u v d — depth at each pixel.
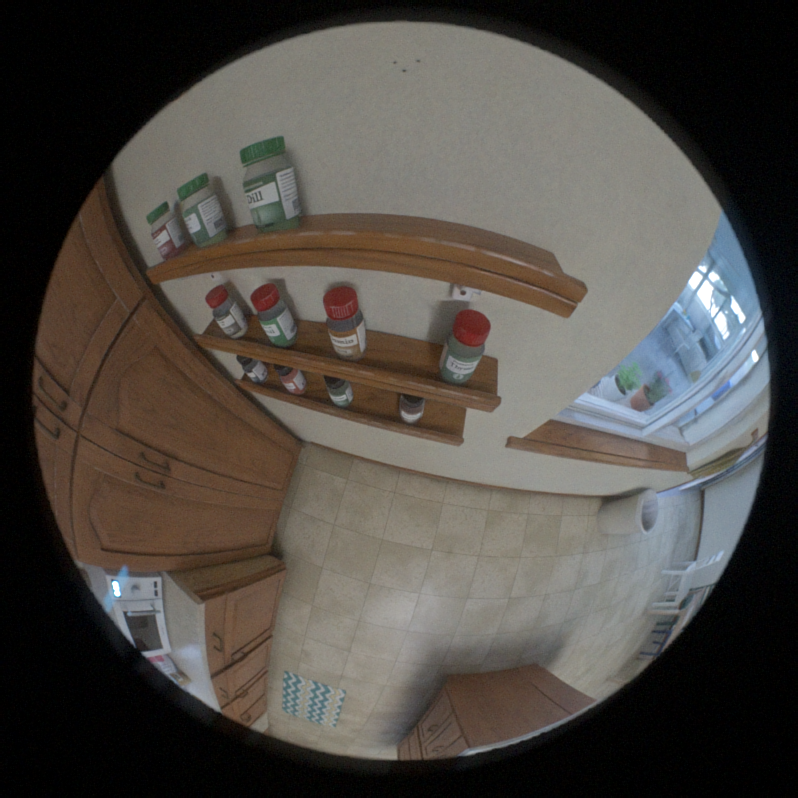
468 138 0.096
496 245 0.152
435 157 0.120
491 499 1.297
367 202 0.170
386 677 0.639
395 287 0.261
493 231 0.169
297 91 0.051
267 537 0.984
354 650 0.767
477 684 0.487
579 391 0.327
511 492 1.313
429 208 0.166
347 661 0.706
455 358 0.245
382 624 0.893
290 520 1.196
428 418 0.467
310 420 0.915
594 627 0.624
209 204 0.123
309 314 0.338
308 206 0.178
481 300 0.245
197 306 0.369
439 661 0.723
